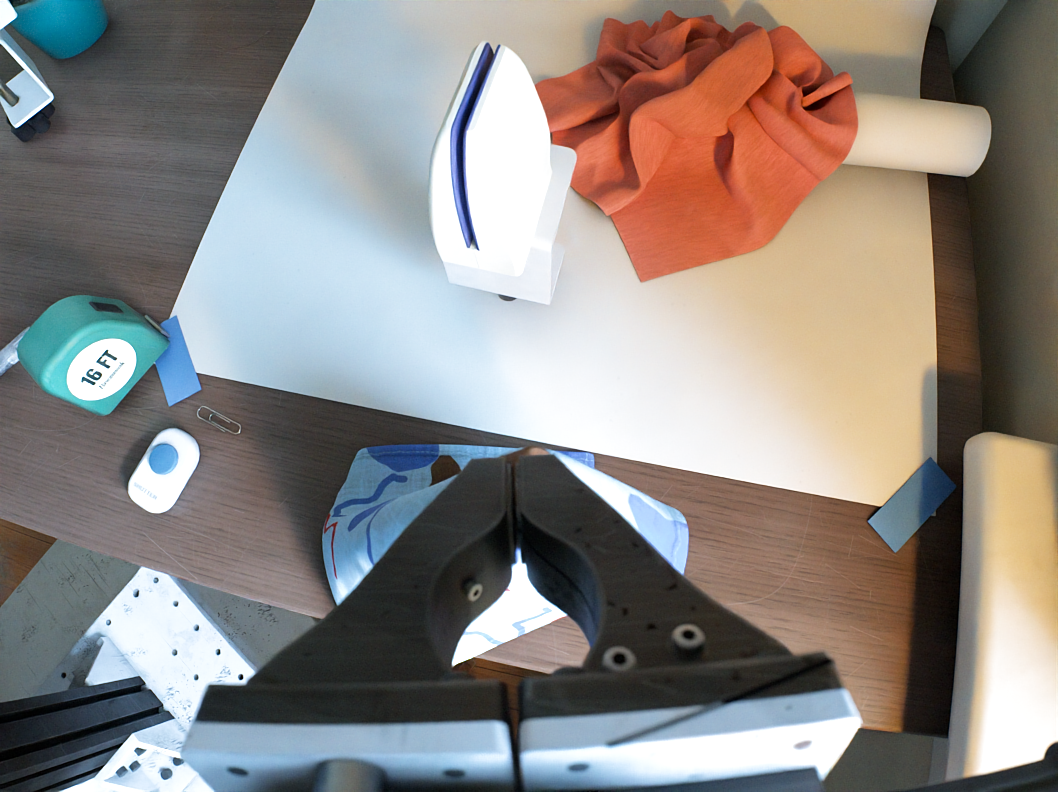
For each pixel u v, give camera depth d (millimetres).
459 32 436
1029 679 250
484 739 67
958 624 279
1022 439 287
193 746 67
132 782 477
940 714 288
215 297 373
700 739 66
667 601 95
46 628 567
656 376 348
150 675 543
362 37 438
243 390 355
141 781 488
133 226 395
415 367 355
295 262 379
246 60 438
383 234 383
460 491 125
